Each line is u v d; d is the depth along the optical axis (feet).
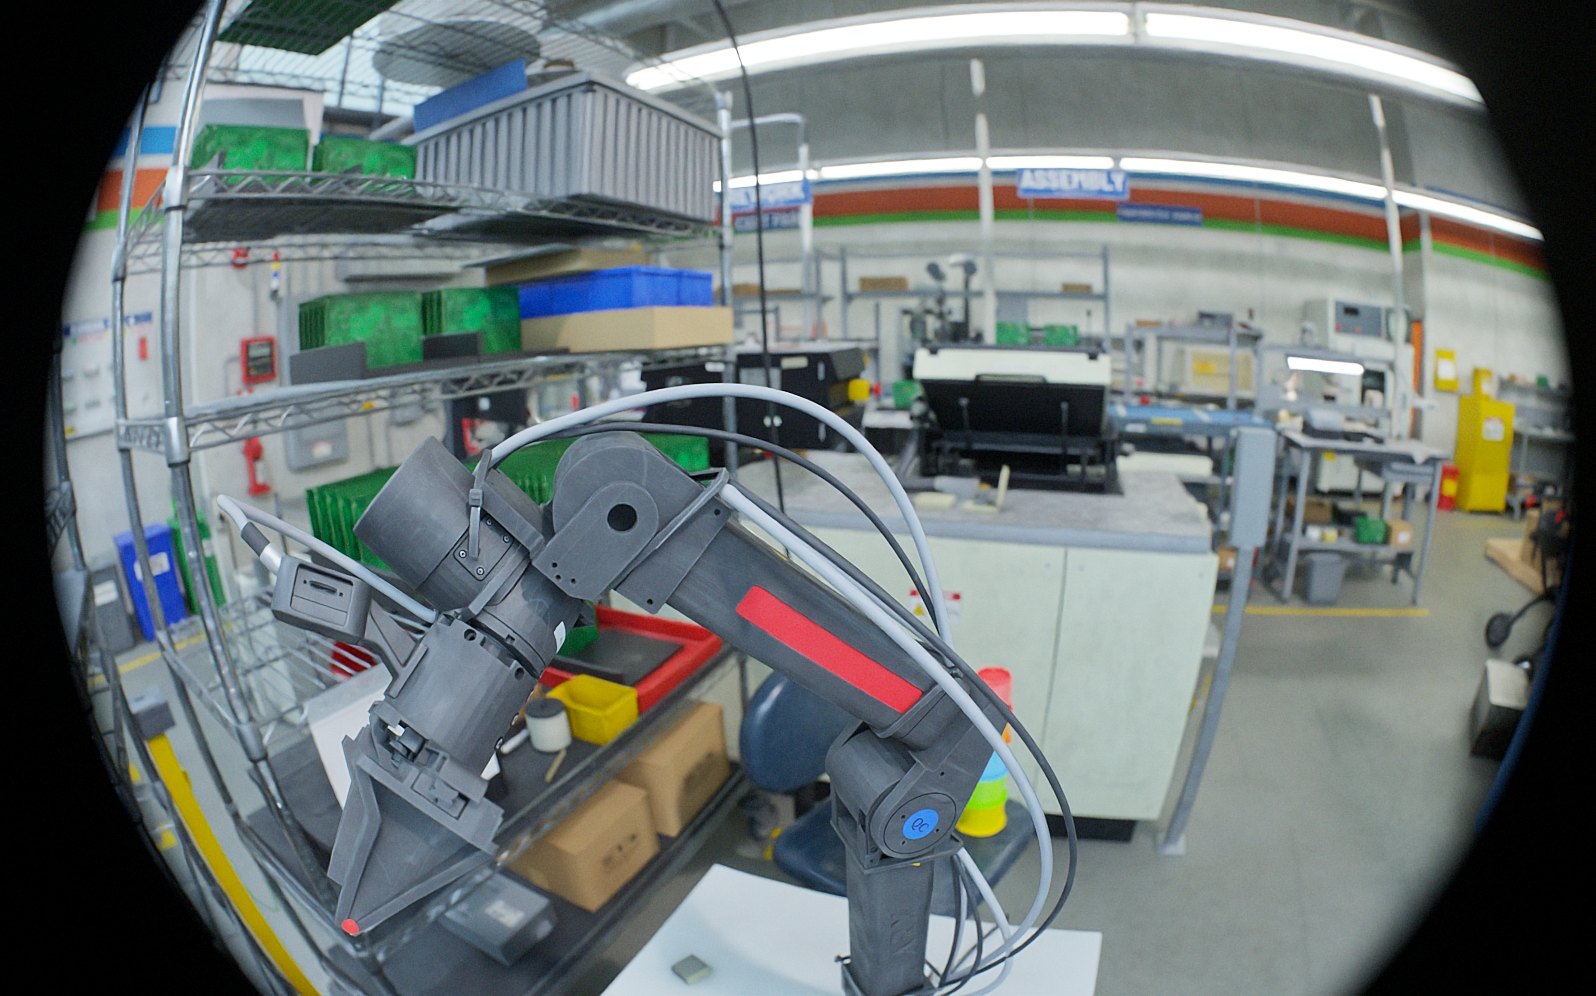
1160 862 4.983
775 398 1.111
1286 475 10.959
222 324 10.537
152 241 1.612
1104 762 5.168
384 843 0.639
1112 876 4.949
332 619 0.773
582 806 4.209
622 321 3.910
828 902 2.393
